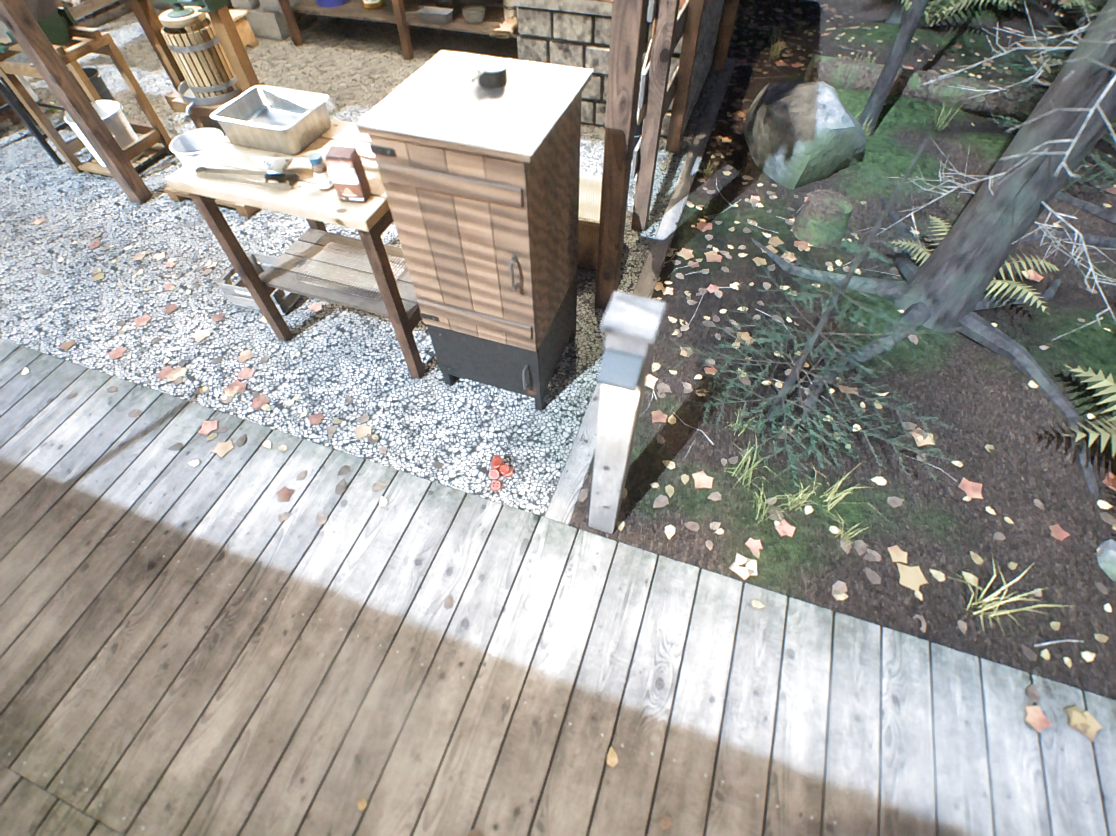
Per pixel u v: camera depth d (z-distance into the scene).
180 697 1.519
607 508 1.655
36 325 2.431
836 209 2.588
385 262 1.743
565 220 1.705
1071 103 1.584
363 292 2.082
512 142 1.250
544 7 2.982
